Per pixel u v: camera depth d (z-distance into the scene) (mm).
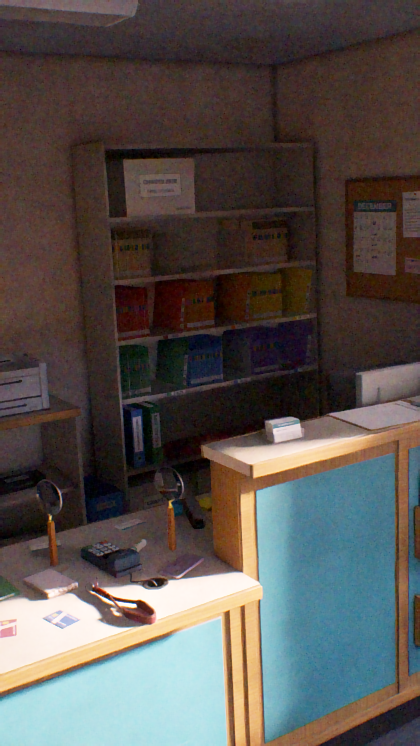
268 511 2317
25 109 3958
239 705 2358
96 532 2618
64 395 4280
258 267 4382
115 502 4093
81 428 4359
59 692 2043
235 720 2358
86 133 4139
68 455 3965
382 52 3987
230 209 4627
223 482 2304
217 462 2277
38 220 4071
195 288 4217
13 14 2797
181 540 2526
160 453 4254
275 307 4497
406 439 2567
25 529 4259
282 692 2445
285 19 3451
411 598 2692
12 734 1990
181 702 2250
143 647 2157
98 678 2097
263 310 4463
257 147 4270
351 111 4218
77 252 4204
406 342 4132
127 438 4202
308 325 4683
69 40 3683
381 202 4114
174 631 2207
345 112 4254
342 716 2603
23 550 2508
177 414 4635
